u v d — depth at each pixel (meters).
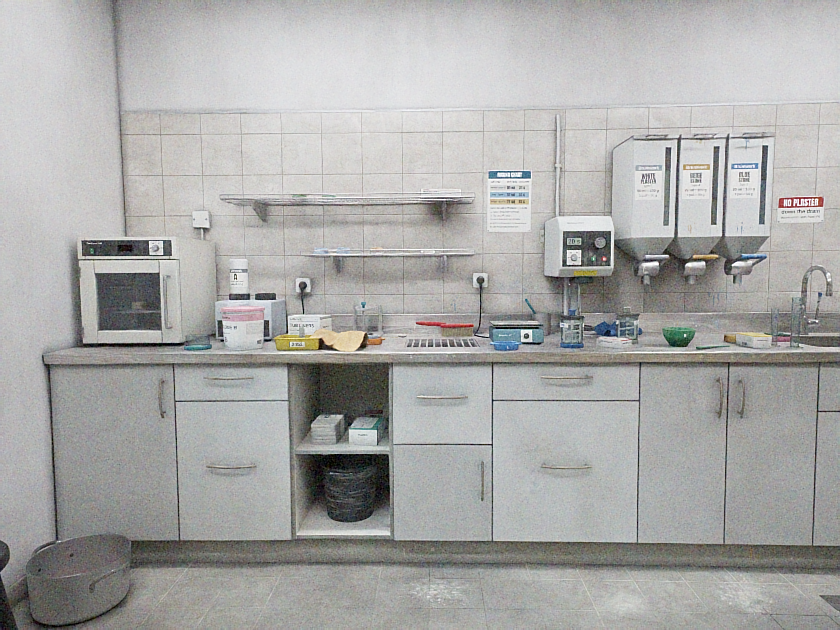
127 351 2.319
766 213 2.509
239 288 2.682
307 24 2.788
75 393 2.308
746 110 2.761
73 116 2.481
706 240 2.530
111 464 2.326
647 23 2.749
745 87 2.760
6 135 2.098
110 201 2.751
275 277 2.877
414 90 2.799
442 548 2.381
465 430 2.280
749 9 2.734
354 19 2.781
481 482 2.257
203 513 2.332
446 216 2.831
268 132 2.824
